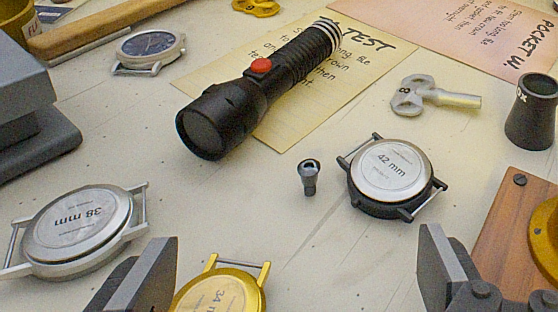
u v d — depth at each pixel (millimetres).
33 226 180
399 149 232
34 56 290
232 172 226
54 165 221
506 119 272
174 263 145
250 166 231
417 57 332
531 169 244
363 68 314
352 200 208
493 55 342
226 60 309
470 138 262
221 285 165
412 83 298
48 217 183
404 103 282
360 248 196
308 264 188
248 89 239
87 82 278
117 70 285
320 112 270
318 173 230
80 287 173
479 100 275
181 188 216
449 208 218
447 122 272
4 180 206
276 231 200
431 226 162
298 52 281
